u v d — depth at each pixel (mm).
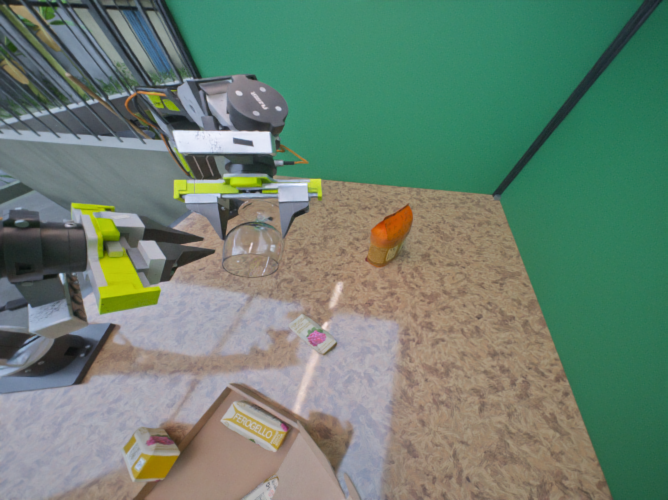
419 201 839
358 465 339
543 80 547
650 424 291
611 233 399
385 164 841
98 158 1310
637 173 380
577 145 525
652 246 335
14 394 413
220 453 350
